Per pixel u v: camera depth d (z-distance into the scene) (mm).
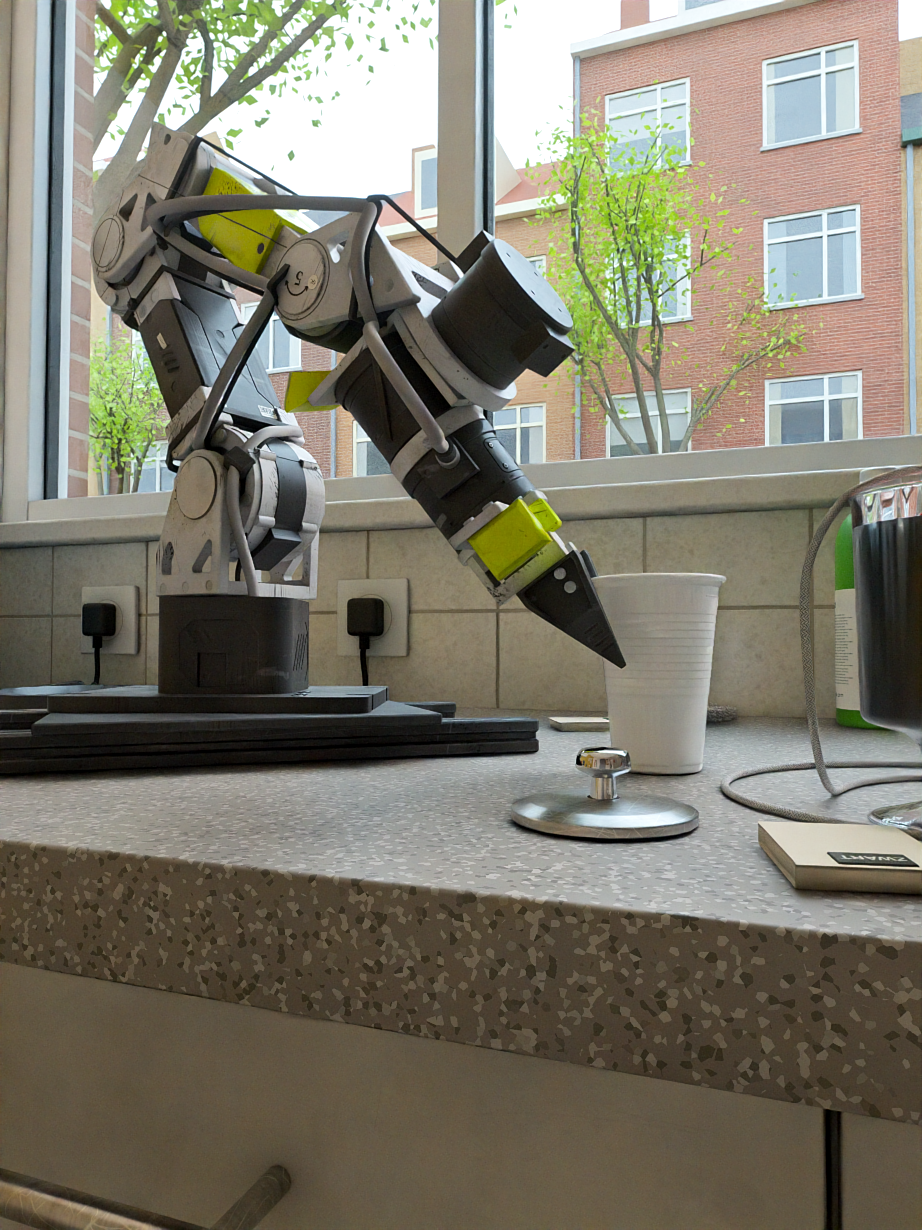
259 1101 288
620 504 810
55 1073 319
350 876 236
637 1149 244
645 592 417
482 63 1017
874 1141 223
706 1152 237
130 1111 307
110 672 1051
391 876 236
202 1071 296
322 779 406
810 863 223
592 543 844
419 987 226
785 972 194
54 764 421
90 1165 312
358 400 441
